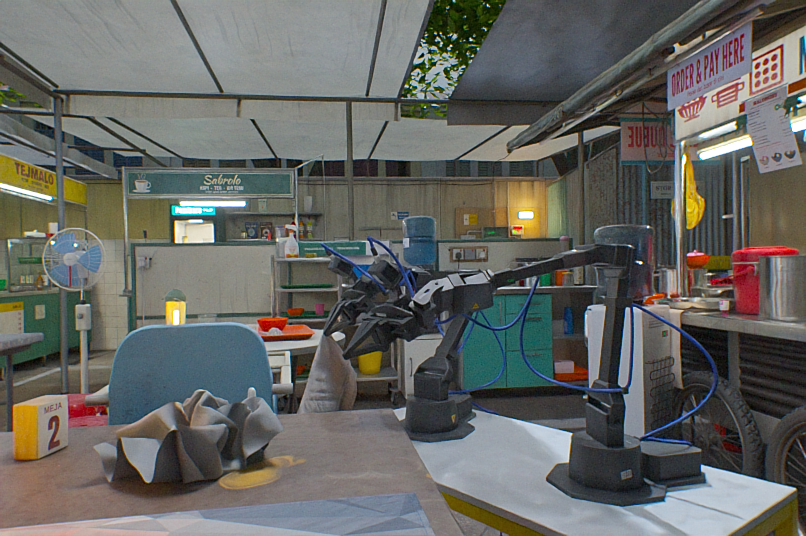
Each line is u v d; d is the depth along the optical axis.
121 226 7.945
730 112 2.510
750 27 1.807
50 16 3.358
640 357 2.332
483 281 1.057
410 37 3.719
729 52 1.898
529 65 4.166
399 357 4.247
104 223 7.918
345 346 4.706
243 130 6.069
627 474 1.042
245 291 4.603
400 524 0.590
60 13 3.325
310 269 4.667
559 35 3.699
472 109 4.937
